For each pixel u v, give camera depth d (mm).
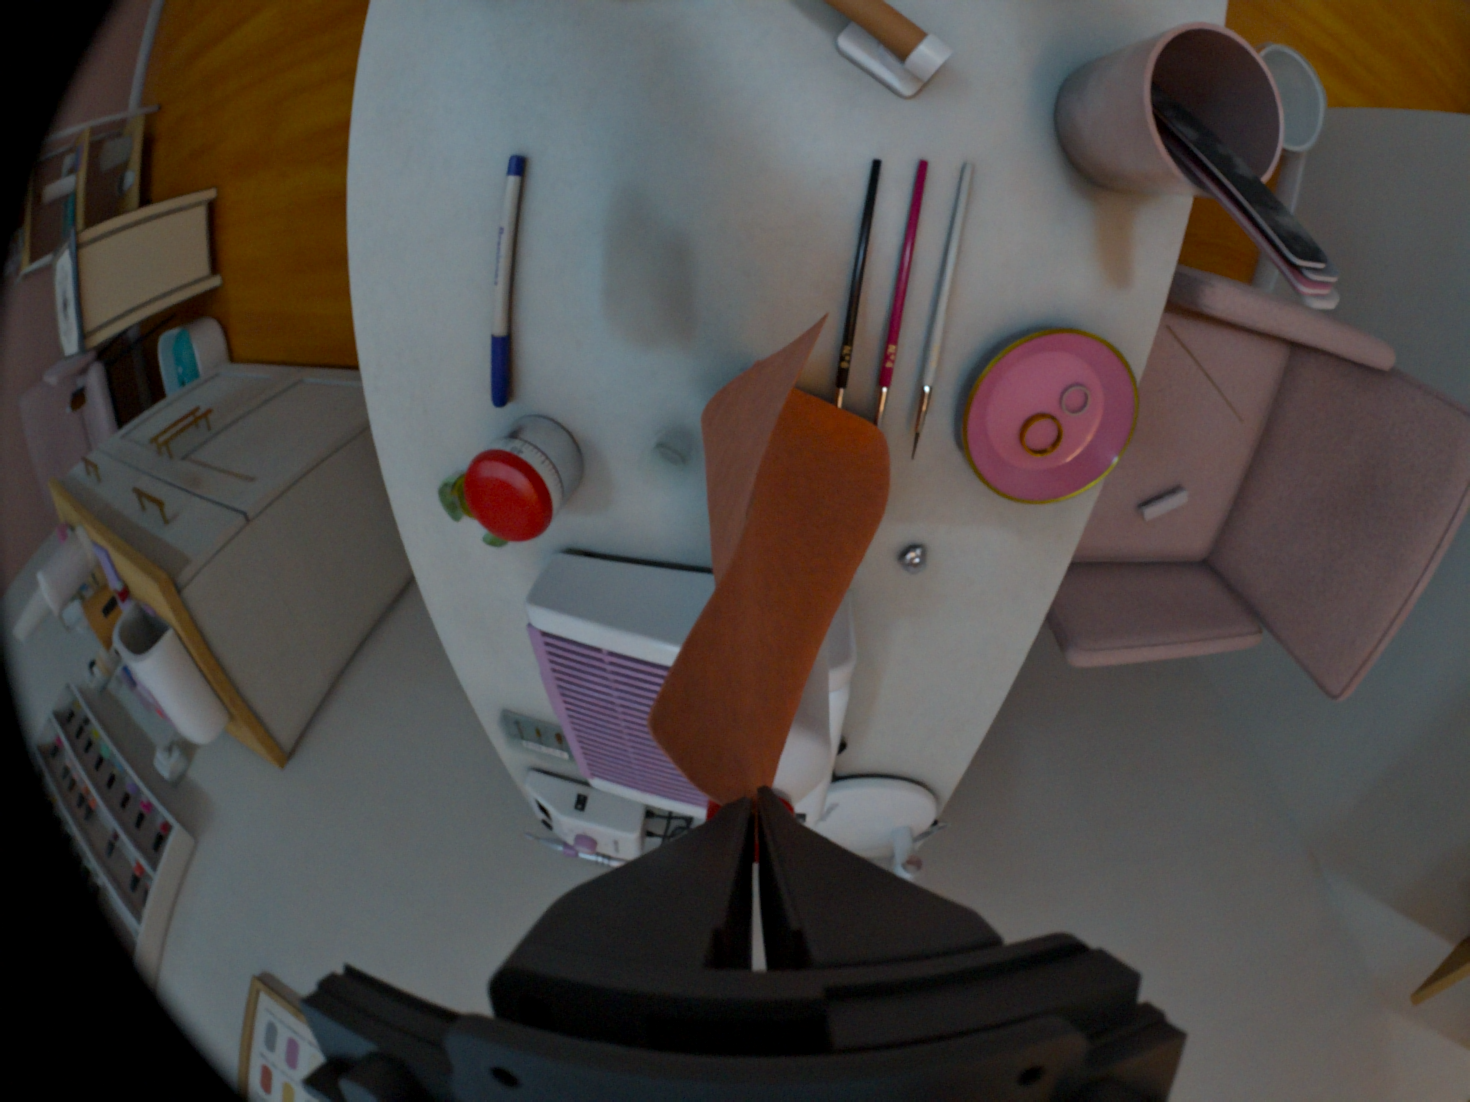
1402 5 616
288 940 195
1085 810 754
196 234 549
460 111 203
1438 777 433
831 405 294
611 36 201
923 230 270
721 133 236
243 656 377
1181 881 619
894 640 411
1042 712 950
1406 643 582
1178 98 221
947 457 336
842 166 250
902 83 224
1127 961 502
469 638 386
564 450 293
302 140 631
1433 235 543
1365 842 522
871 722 462
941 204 264
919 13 212
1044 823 729
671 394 301
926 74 200
